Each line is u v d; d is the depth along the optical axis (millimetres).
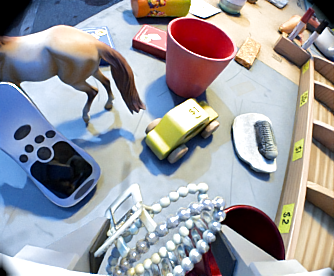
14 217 188
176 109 227
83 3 1573
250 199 266
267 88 390
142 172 247
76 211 208
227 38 273
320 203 261
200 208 94
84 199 216
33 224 191
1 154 212
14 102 156
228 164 283
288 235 215
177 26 267
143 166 251
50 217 198
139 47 343
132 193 116
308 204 271
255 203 265
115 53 184
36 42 149
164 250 123
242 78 383
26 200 199
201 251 98
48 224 195
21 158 163
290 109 379
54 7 1472
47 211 200
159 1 360
